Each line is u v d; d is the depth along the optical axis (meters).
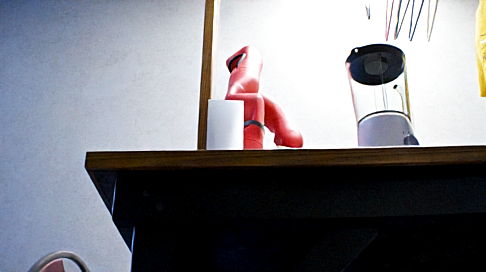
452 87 2.590
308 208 1.226
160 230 1.253
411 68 2.649
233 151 1.236
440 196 1.226
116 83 2.664
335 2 2.861
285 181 1.259
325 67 2.666
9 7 2.941
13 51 2.789
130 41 2.784
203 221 1.228
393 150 1.223
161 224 1.244
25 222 2.334
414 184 1.243
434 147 1.223
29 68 2.731
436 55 2.682
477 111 2.523
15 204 2.376
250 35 2.773
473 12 2.810
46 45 2.797
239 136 1.376
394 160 1.211
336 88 2.607
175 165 1.225
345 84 2.616
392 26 2.775
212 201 1.241
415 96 2.572
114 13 2.879
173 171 1.243
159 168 1.231
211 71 1.943
